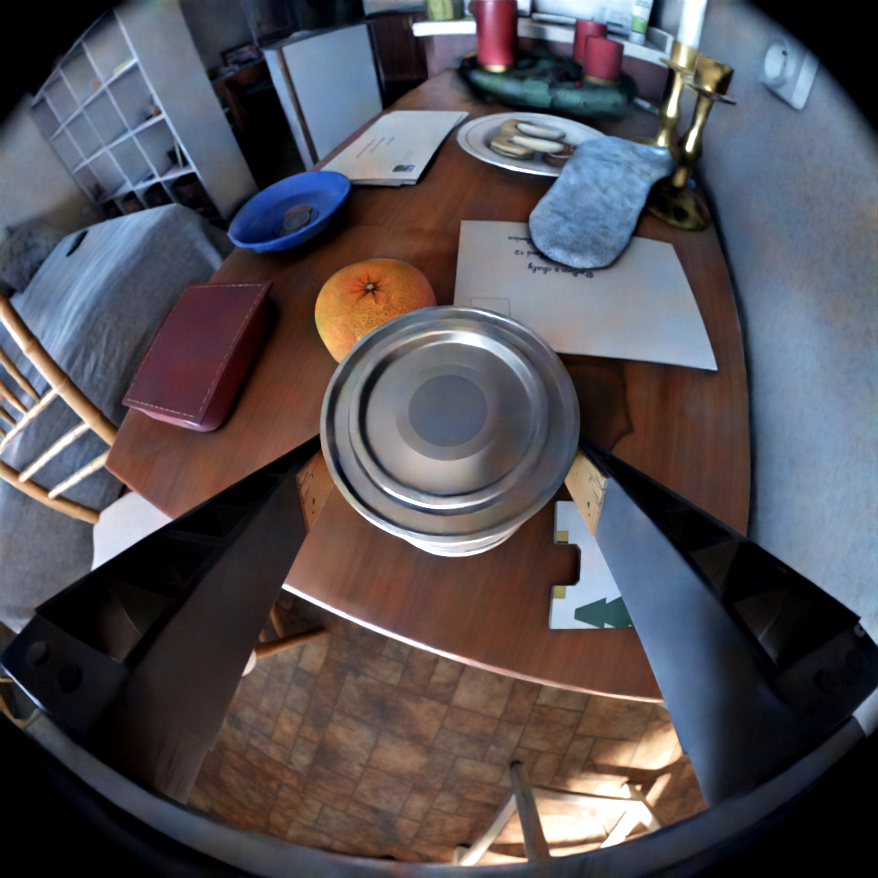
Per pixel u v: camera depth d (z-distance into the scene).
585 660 0.129
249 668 0.459
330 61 0.885
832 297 0.105
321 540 0.159
